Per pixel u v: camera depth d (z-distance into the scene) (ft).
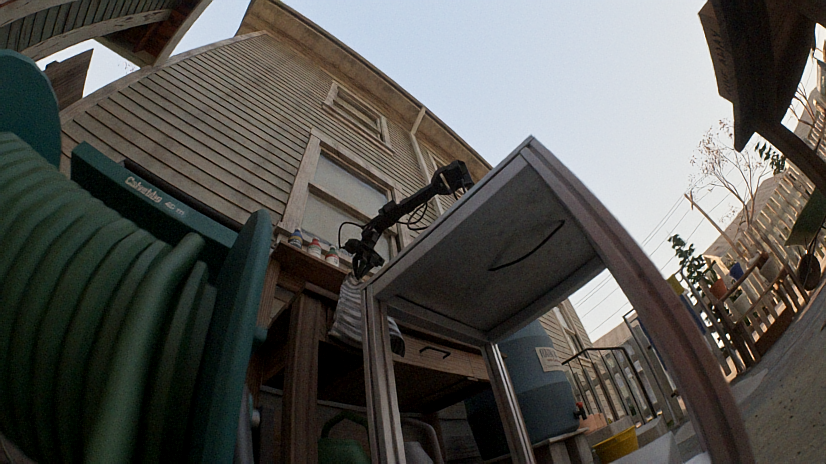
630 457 1.045
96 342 0.303
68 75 2.209
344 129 10.944
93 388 0.250
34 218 0.263
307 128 8.799
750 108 1.463
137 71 4.350
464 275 2.189
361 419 2.020
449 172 3.254
